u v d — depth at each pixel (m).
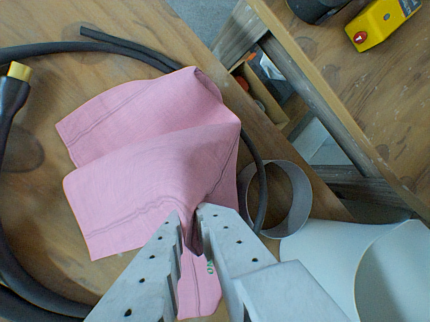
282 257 0.251
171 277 0.070
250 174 0.223
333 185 0.509
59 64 0.194
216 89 0.226
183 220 0.096
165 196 0.108
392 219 0.454
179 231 0.096
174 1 1.120
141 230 0.134
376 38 0.291
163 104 0.196
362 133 0.315
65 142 0.191
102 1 0.208
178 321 0.217
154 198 0.115
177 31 0.231
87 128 0.197
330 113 0.384
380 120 0.326
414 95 0.349
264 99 0.915
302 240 0.226
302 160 0.275
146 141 0.167
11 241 0.180
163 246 0.082
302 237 0.229
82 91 0.199
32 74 0.188
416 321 0.209
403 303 0.215
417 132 0.348
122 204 0.147
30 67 0.188
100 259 0.198
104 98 0.202
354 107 0.309
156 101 0.196
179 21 0.232
